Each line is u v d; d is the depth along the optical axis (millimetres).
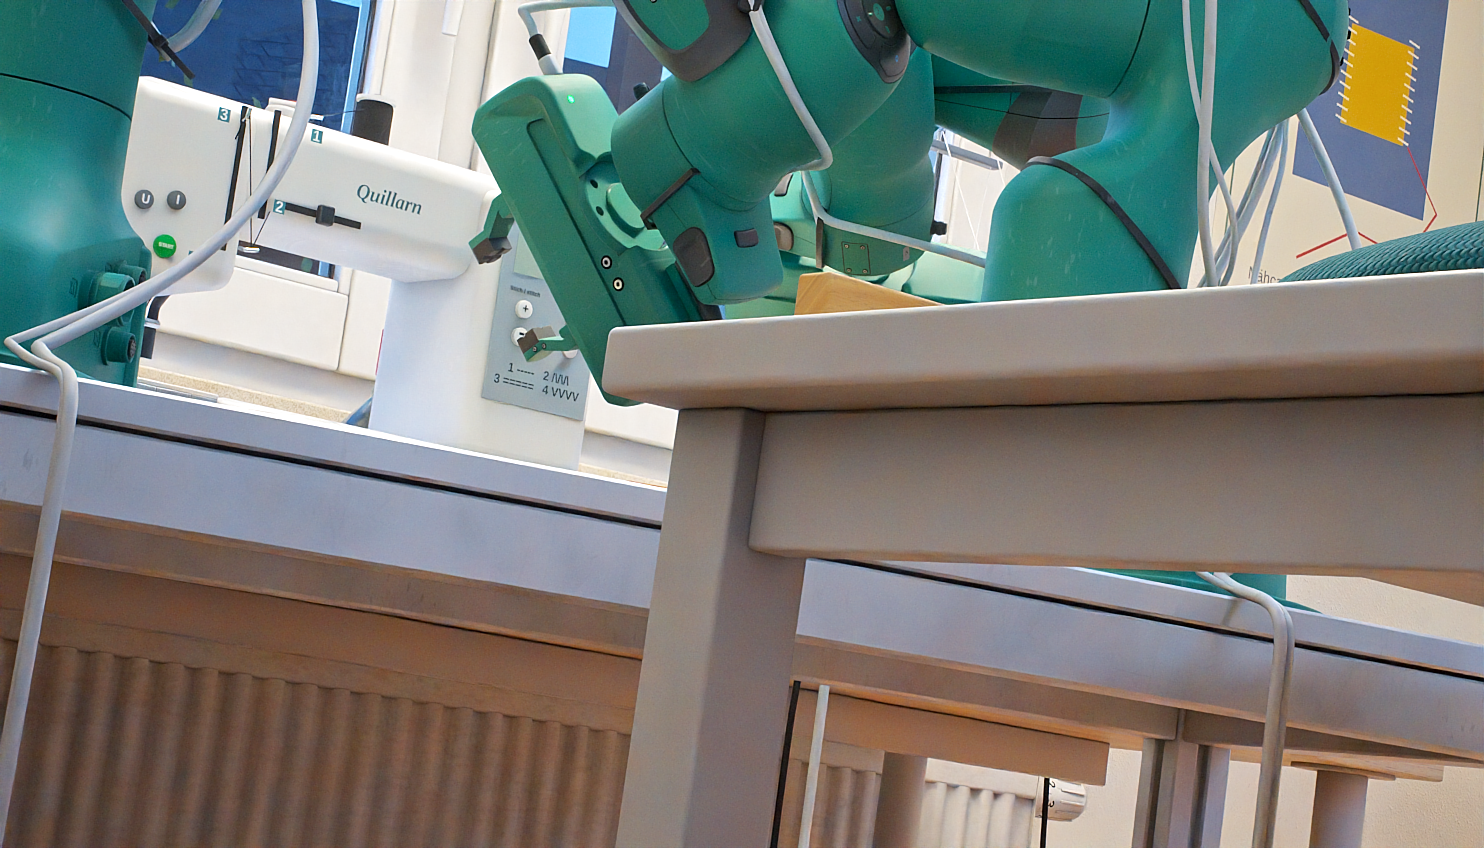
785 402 1048
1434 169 3837
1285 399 884
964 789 3152
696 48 1639
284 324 2909
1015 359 919
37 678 2511
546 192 1763
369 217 2113
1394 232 3787
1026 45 1604
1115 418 938
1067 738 2694
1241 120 1617
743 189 1683
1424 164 3825
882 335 971
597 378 1759
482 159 3055
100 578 2107
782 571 1083
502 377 2151
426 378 2184
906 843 2973
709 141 1666
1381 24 3776
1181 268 1605
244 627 2177
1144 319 879
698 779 1058
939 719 2598
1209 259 1589
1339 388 856
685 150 1671
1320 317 825
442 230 2150
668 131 1675
